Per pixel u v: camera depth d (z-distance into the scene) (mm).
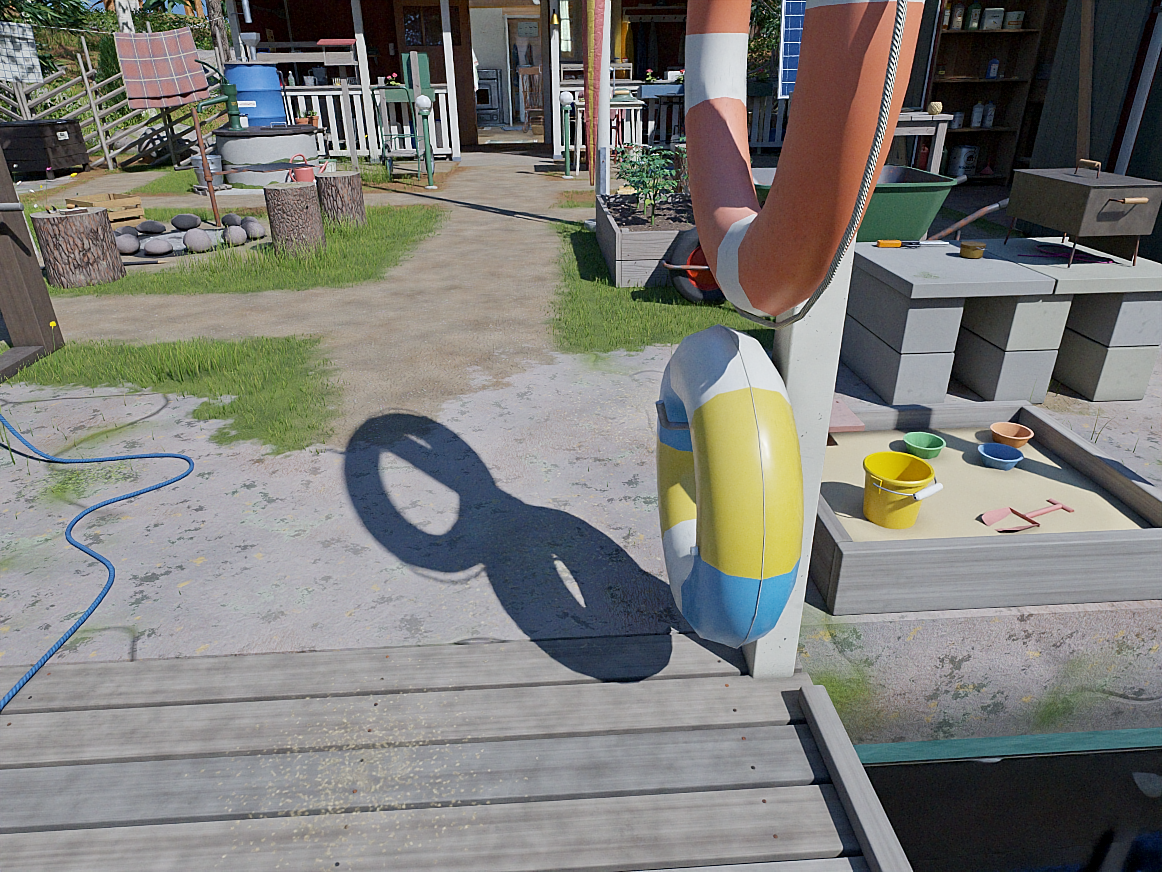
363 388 2730
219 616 1592
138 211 5638
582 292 3863
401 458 2231
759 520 1009
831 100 698
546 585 1672
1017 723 1702
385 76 11198
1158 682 1671
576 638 1522
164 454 2253
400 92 9076
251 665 1459
